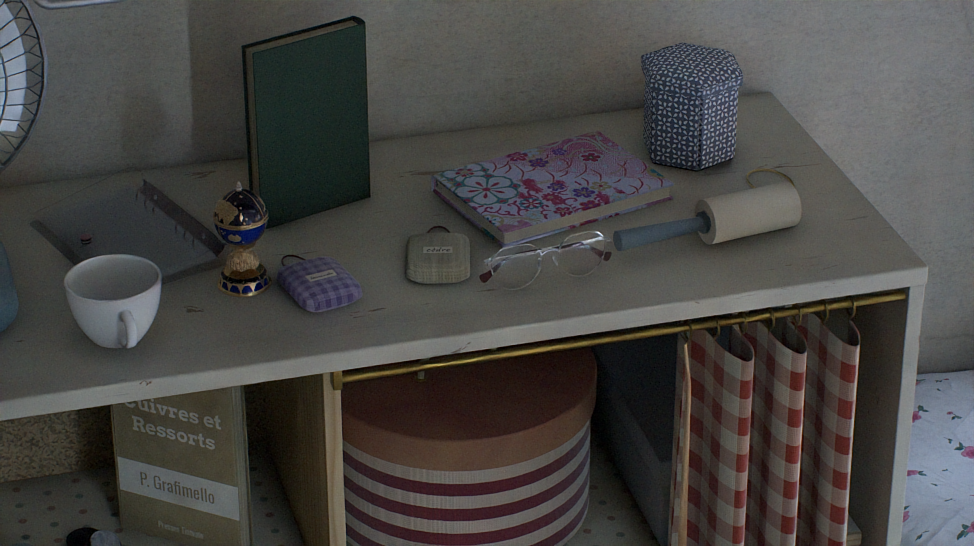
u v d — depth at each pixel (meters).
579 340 2.479
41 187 2.697
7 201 2.668
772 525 2.619
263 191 2.588
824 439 2.599
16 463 2.853
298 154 2.595
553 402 2.672
